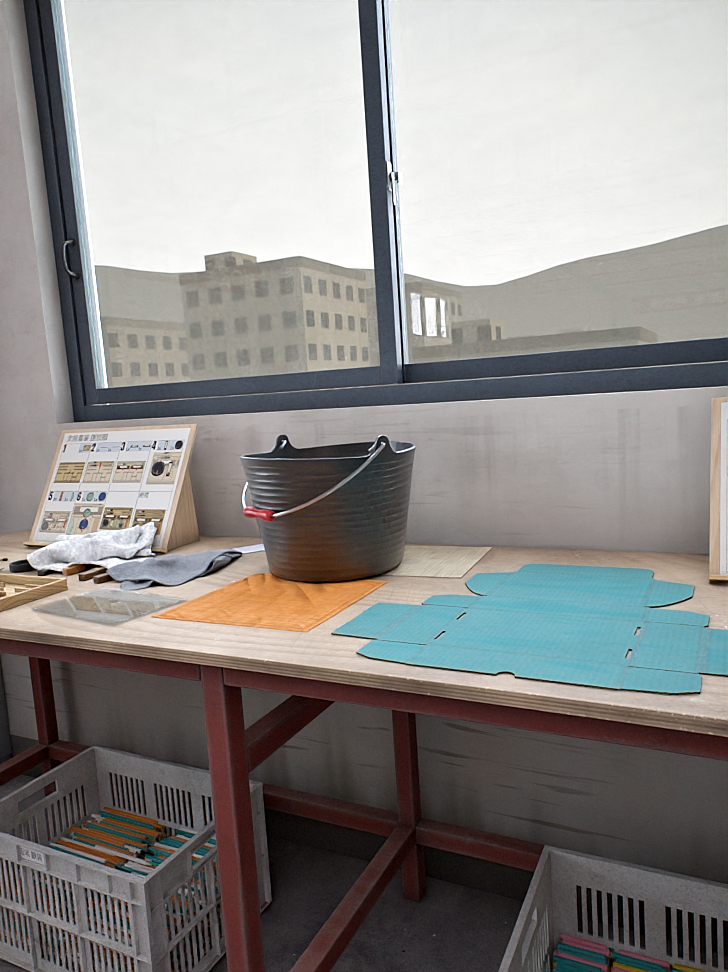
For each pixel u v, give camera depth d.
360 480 1.248
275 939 1.563
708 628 0.948
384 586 1.260
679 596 1.089
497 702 0.807
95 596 1.321
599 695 0.774
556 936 1.356
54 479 1.898
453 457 1.554
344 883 1.724
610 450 1.411
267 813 1.919
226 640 1.029
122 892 1.361
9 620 1.204
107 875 1.362
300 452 1.538
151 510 1.716
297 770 1.857
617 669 0.832
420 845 1.647
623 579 1.198
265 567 1.461
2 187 2.028
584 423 1.425
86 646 1.086
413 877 1.640
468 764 1.640
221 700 1.024
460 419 1.536
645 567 1.276
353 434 1.653
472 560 1.400
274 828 1.915
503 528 1.527
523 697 0.793
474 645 0.937
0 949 1.565
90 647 1.083
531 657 0.884
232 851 1.054
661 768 1.453
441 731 1.659
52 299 2.054
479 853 1.557
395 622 1.051
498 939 1.523
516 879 1.626
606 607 1.058
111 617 1.181
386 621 1.058
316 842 1.860
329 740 1.800
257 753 1.090
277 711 1.184
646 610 1.034
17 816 1.668
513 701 0.798
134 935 1.350
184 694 1.993
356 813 1.686
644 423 1.377
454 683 0.829
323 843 1.851
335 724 1.786
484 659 0.887
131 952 1.367
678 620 0.984
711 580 1.151
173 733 2.031
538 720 0.821
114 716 2.126
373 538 1.289
